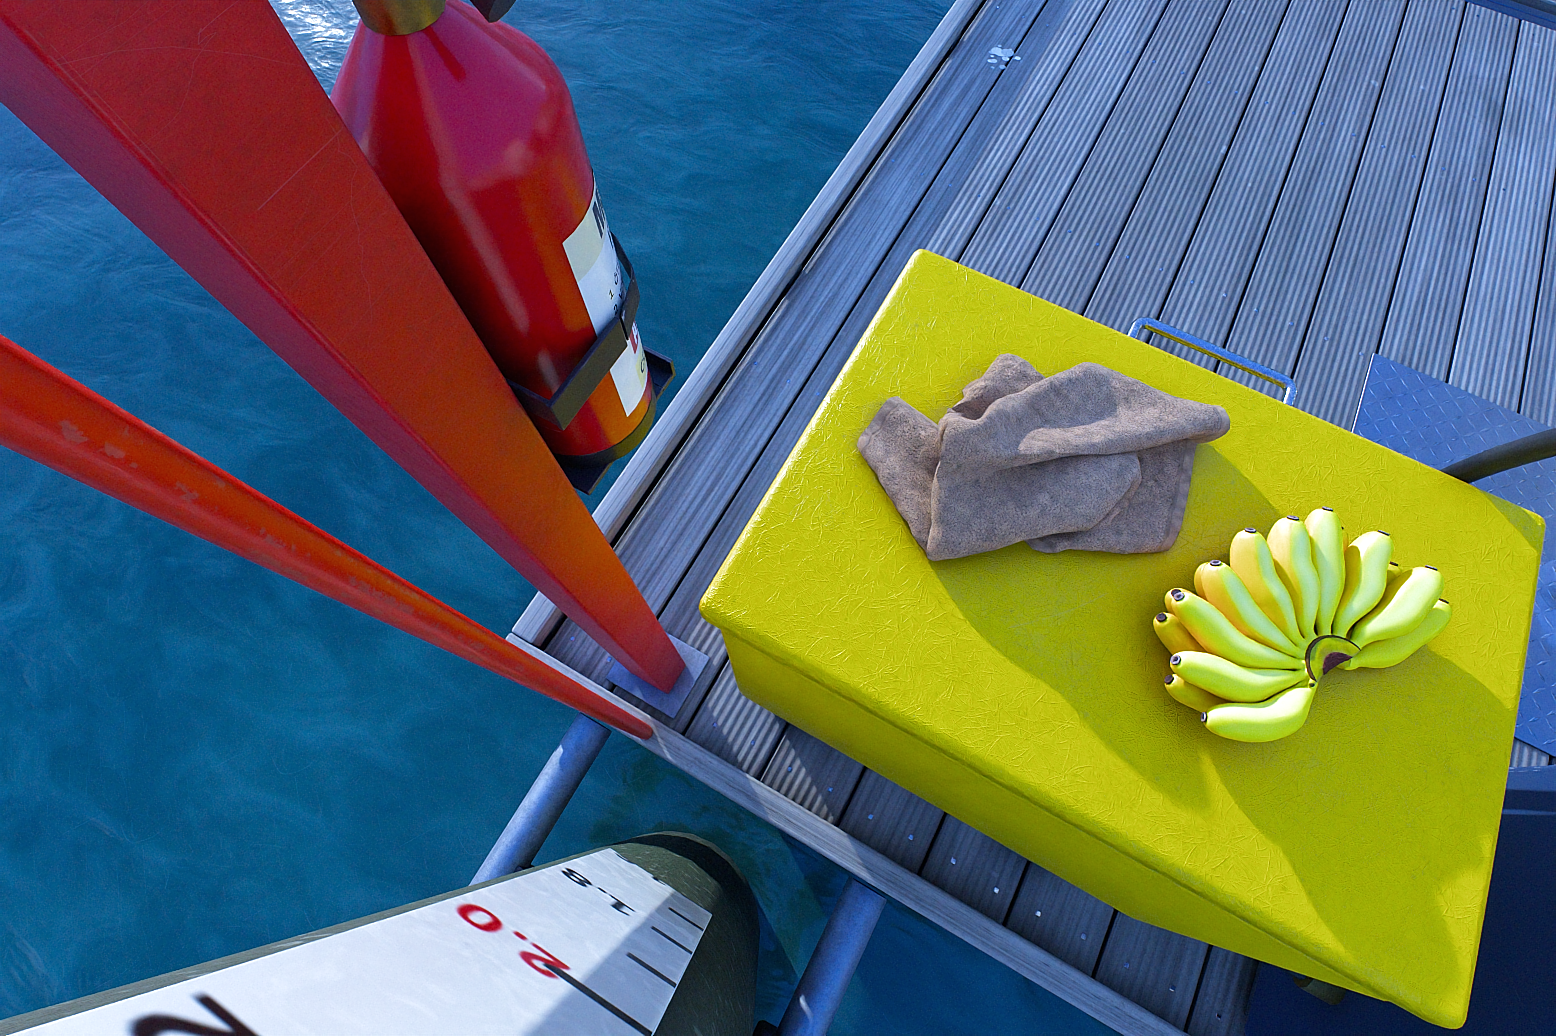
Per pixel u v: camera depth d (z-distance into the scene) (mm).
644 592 1273
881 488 629
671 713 1186
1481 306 1509
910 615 586
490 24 296
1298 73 1782
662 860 984
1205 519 618
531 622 1189
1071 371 622
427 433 349
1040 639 579
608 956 430
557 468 485
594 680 1215
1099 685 565
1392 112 1731
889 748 694
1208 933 665
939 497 579
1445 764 541
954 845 1118
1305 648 537
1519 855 738
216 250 230
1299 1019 898
